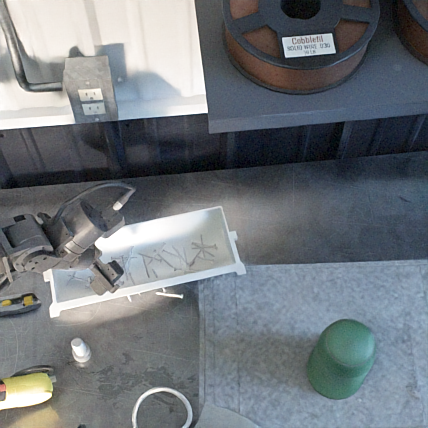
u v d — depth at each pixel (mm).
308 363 1297
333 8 951
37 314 1365
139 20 1153
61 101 1312
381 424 1280
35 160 1469
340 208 1471
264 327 1354
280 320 1360
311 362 1277
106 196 1477
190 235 1424
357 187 1493
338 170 1511
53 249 1120
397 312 1370
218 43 994
